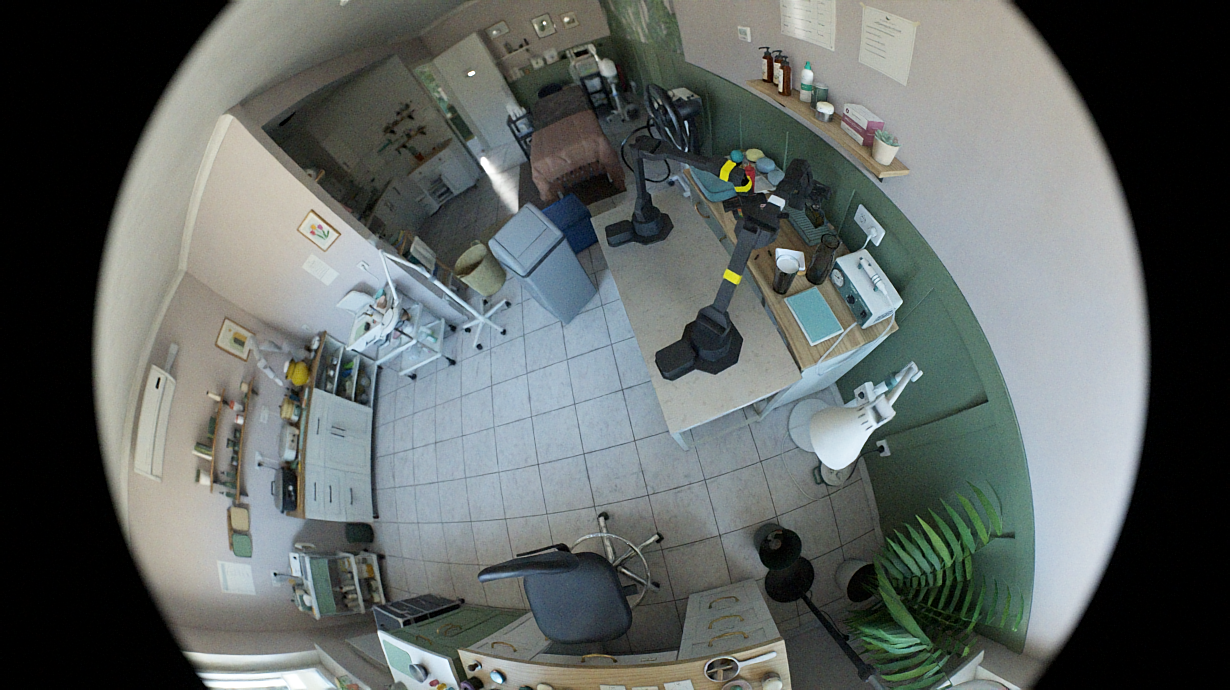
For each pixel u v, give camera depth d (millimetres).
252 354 1288
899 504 901
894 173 504
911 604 514
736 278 723
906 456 857
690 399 913
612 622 771
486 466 1888
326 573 1154
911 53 218
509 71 3090
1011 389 312
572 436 1812
